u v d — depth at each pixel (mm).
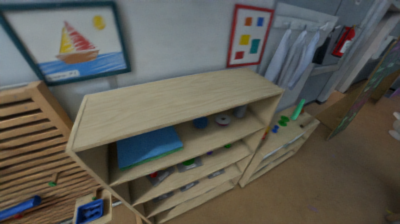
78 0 391
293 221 1255
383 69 1551
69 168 688
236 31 724
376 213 1288
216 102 556
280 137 1239
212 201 1406
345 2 1494
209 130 786
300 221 1254
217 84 675
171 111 498
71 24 411
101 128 411
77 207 788
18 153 498
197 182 1149
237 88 657
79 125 414
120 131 408
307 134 1602
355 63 3213
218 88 645
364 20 1934
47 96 454
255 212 1327
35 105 438
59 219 888
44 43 404
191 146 693
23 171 554
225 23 680
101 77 569
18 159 511
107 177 522
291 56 964
